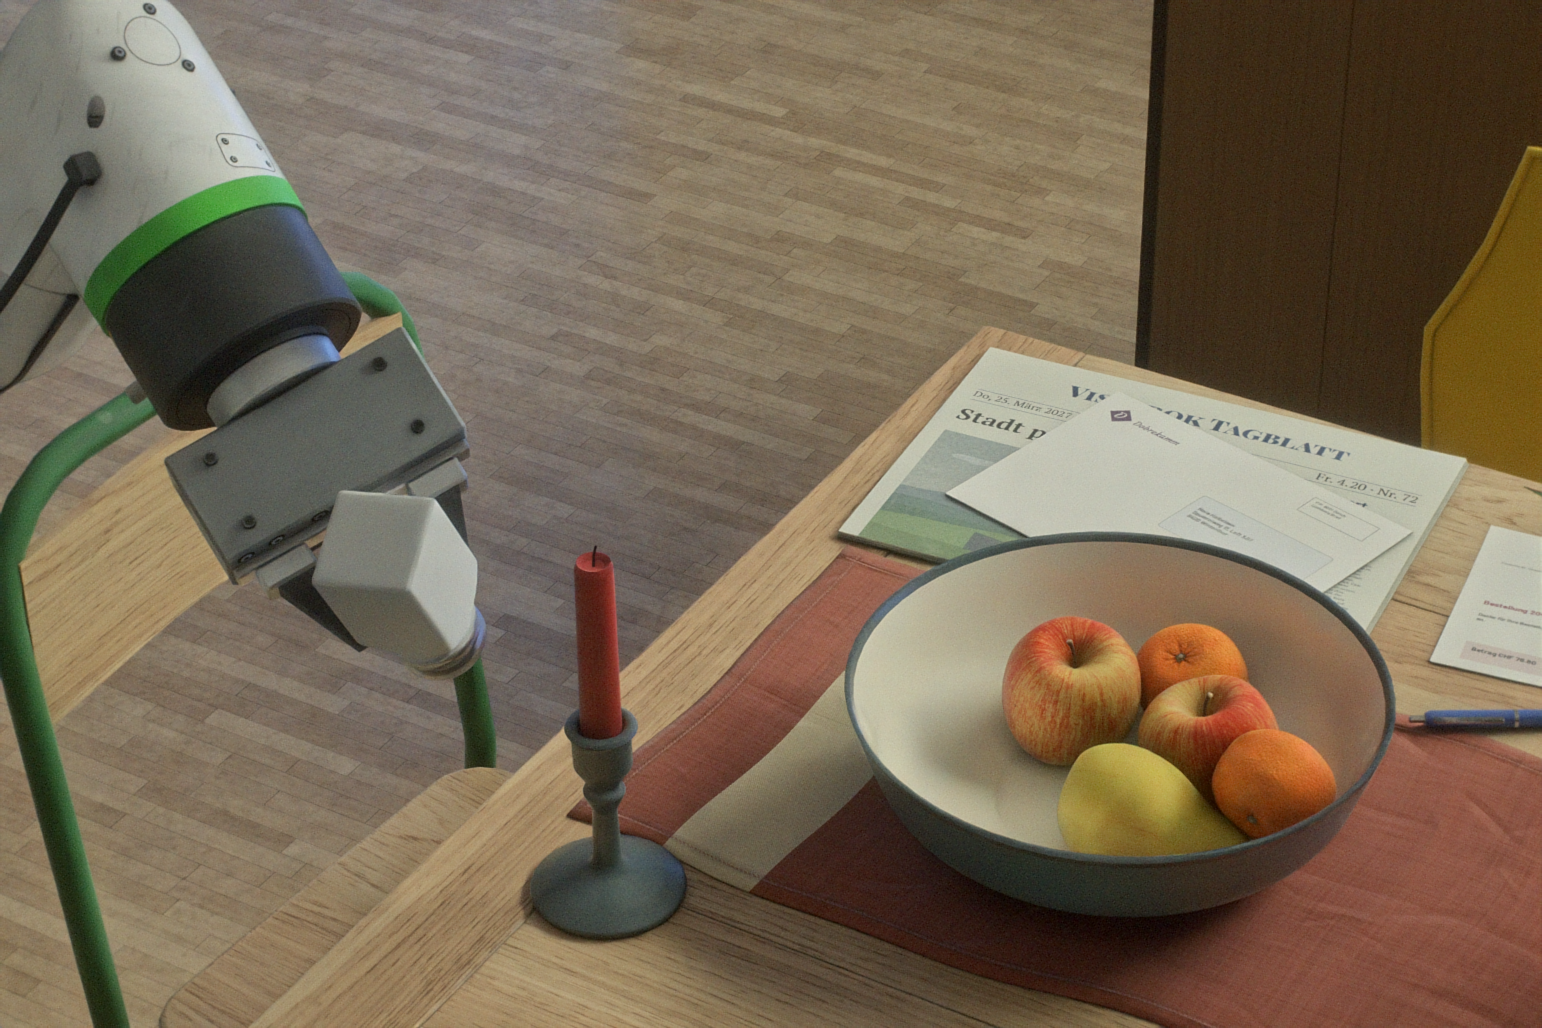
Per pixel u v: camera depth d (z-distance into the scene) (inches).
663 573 135.36
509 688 129.45
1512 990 72.17
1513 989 72.19
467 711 96.69
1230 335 130.06
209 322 60.74
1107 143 163.31
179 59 62.50
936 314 150.93
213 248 61.04
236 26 173.73
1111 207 158.41
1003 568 79.46
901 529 85.51
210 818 123.43
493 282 153.37
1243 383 130.48
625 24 173.66
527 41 172.22
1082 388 90.72
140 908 119.53
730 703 80.15
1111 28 172.93
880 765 72.89
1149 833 73.06
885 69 169.55
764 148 163.15
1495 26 114.53
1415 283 121.63
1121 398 90.14
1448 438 100.66
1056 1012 71.74
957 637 79.18
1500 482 87.42
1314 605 77.84
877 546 85.18
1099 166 161.52
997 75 168.95
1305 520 85.57
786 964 73.00
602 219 157.83
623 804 77.20
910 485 87.10
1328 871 75.25
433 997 72.23
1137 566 79.82
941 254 155.09
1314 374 127.30
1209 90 126.11
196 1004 88.86
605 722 72.05
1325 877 75.09
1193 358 132.15
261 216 61.65
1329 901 74.46
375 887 92.50
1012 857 71.18
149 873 121.02
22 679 82.42
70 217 61.78
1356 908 74.27
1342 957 73.01
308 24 173.87
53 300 64.76
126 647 86.24
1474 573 84.20
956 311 151.12
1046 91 167.57
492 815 77.02
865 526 85.63
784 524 86.11
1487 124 116.36
